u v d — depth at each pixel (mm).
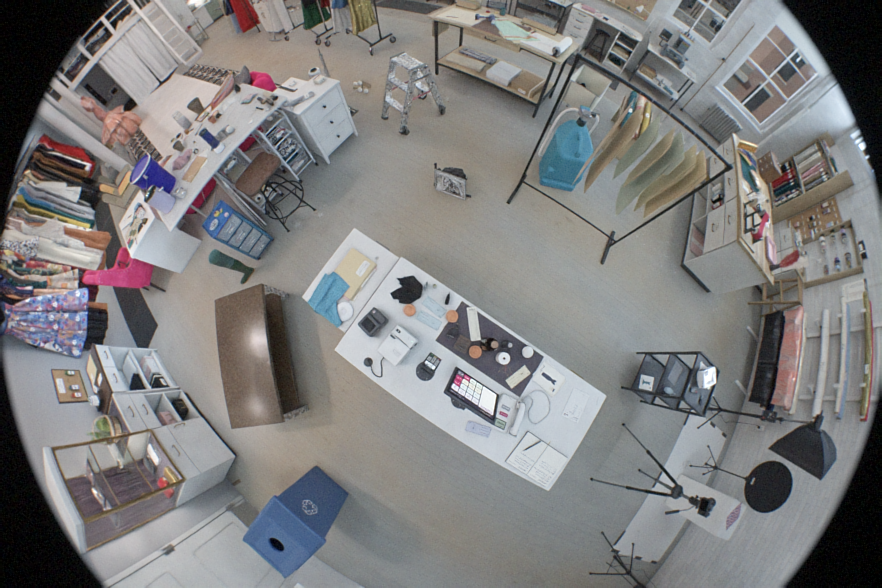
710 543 1280
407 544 1790
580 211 2500
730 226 1687
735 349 2188
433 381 1418
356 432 2022
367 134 2680
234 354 1709
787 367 1415
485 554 1770
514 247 2394
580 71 2259
